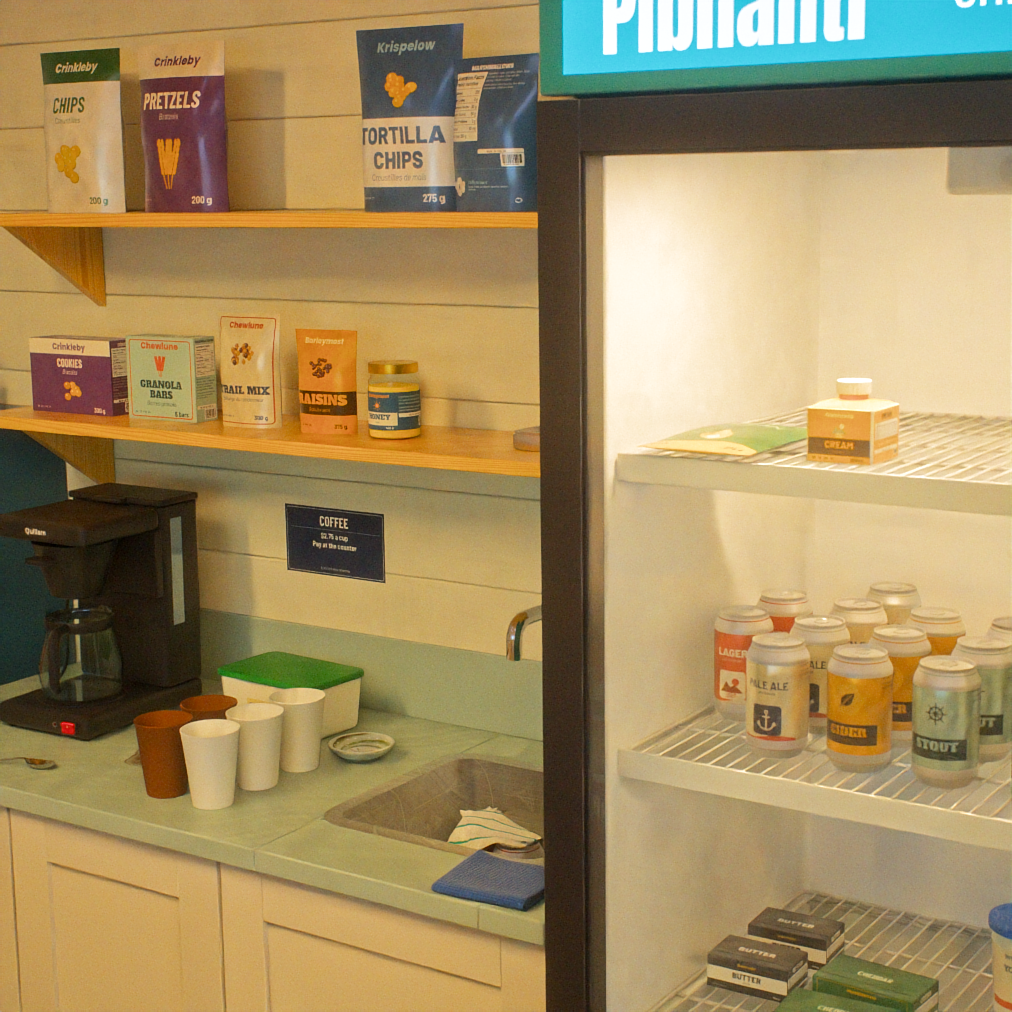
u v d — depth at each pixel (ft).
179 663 9.358
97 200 9.247
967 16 5.021
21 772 8.419
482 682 8.912
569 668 6.082
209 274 9.564
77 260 9.809
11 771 8.436
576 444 5.931
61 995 8.358
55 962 8.333
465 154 7.788
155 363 9.169
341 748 8.592
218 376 9.639
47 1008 8.387
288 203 9.192
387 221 7.879
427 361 8.858
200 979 7.786
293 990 7.522
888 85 5.166
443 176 8.073
